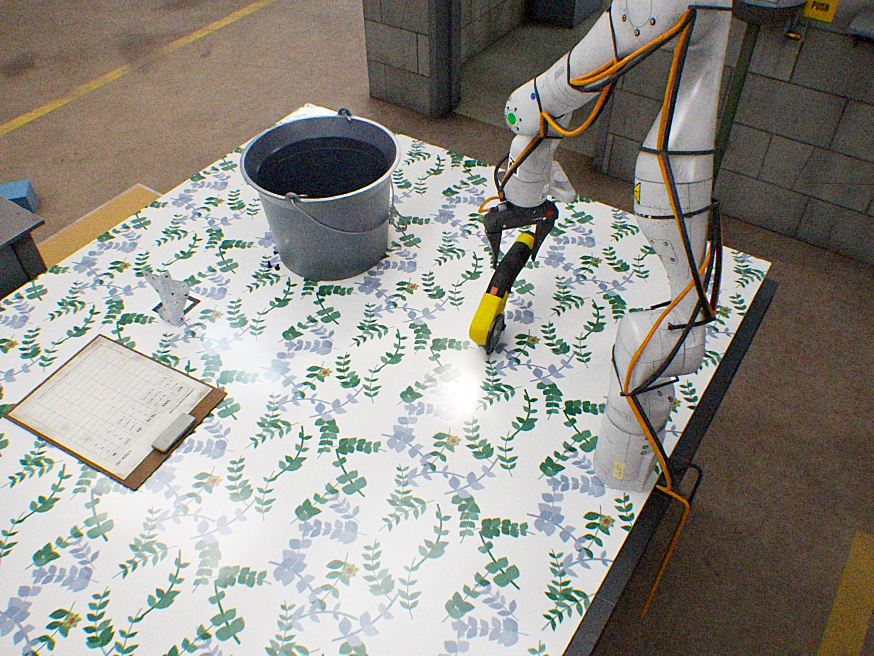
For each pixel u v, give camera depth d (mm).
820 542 1997
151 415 1271
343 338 1405
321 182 1630
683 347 947
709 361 1351
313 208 1364
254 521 1130
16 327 1438
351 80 3939
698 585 1918
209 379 1336
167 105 3780
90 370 1347
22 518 1136
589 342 1389
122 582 1061
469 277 1525
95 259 1584
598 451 1150
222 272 1547
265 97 3821
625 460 1105
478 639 997
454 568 1071
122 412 1277
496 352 1374
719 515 2063
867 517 2048
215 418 1273
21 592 1050
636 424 1043
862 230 2753
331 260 1475
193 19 4559
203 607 1033
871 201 2669
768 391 2379
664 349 945
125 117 3700
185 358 1374
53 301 1491
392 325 1428
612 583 1054
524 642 994
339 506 1147
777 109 2669
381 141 1515
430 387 1316
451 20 3367
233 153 1877
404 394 1305
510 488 1166
